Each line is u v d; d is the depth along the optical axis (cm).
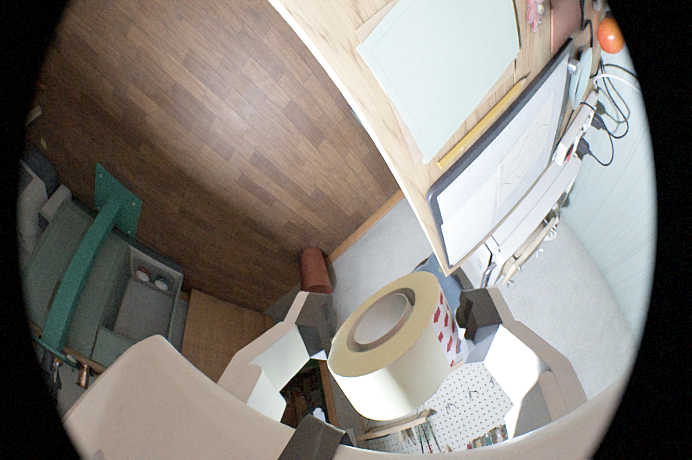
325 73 70.5
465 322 5.2
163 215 84.1
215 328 129.0
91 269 42.2
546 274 46.5
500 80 11.0
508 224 35.6
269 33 55.0
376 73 9.6
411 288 7.1
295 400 489.7
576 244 37.7
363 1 7.2
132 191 67.5
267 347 5.1
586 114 14.5
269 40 56.6
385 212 123.9
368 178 111.3
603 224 21.7
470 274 73.8
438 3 7.2
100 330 40.1
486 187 18.8
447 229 21.6
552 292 42.1
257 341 5.3
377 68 9.5
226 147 77.0
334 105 80.2
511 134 14.4
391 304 8.0
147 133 56.8
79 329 28.4
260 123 75.9
